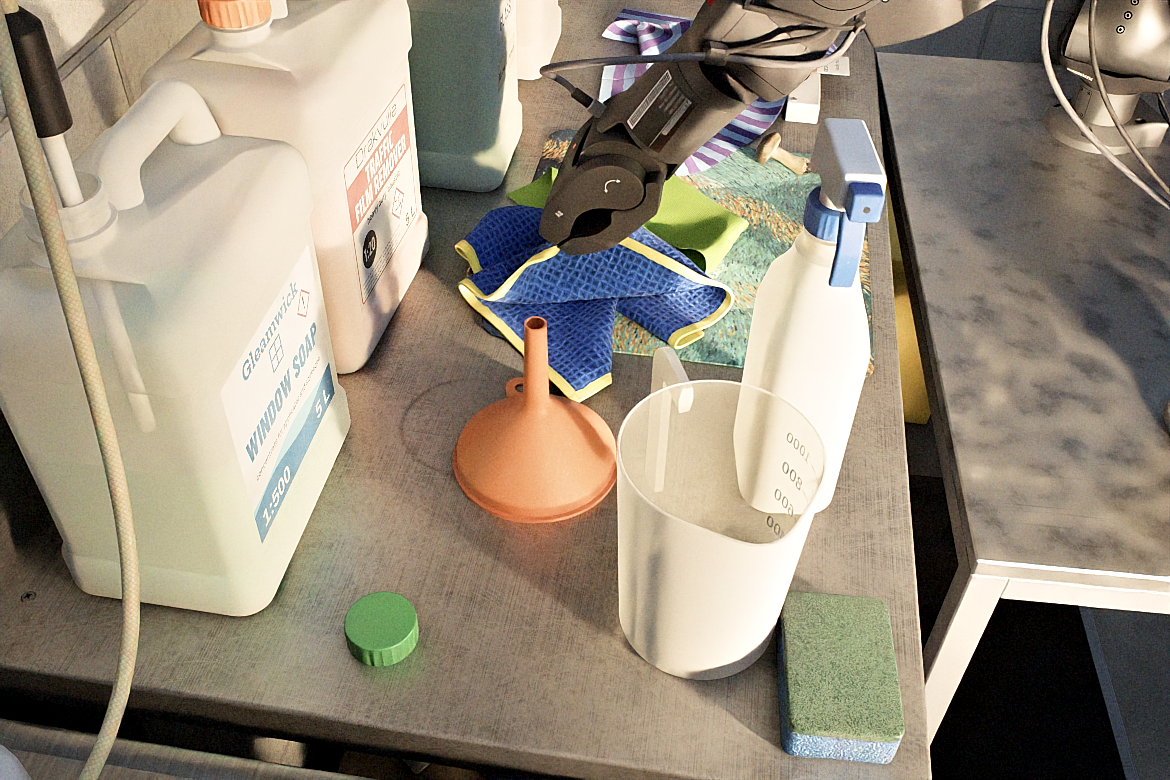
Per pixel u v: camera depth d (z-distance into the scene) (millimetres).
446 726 635
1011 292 996
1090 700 1400
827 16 657
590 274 903
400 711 641
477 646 675
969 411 879
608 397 842
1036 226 1075
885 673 632
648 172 788
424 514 751
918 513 1623
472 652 672
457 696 650
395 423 815
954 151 1176
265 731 659
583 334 874
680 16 1342
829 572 724
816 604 666
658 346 883
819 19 660
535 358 715
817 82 1179
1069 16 1917
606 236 834
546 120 1148
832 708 614
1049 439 859
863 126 620
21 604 689
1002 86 1287
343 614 690
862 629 653
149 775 609
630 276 898
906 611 703
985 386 902
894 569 728
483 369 861
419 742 639
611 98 806
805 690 622
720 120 737
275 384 658
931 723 912
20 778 502
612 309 894
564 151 1099
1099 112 1172
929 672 865
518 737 631
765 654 677
